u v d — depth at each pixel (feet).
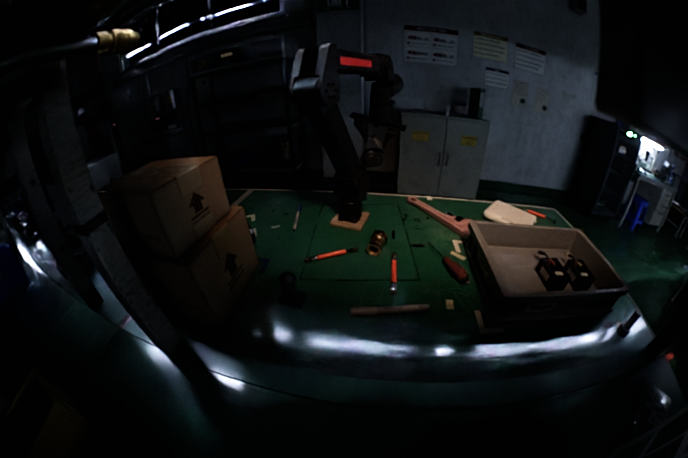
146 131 9.656
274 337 1.198
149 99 8.873
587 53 5.155
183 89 8.557
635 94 0.181
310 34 7.076
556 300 1.049
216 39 7.289
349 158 1.763
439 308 1.346
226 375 0.981
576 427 0.577
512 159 8.375
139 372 0.887
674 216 7.343
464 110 7.301
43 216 0.757
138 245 1.041
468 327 1.211
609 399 0.606
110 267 0.710
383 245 1.894
